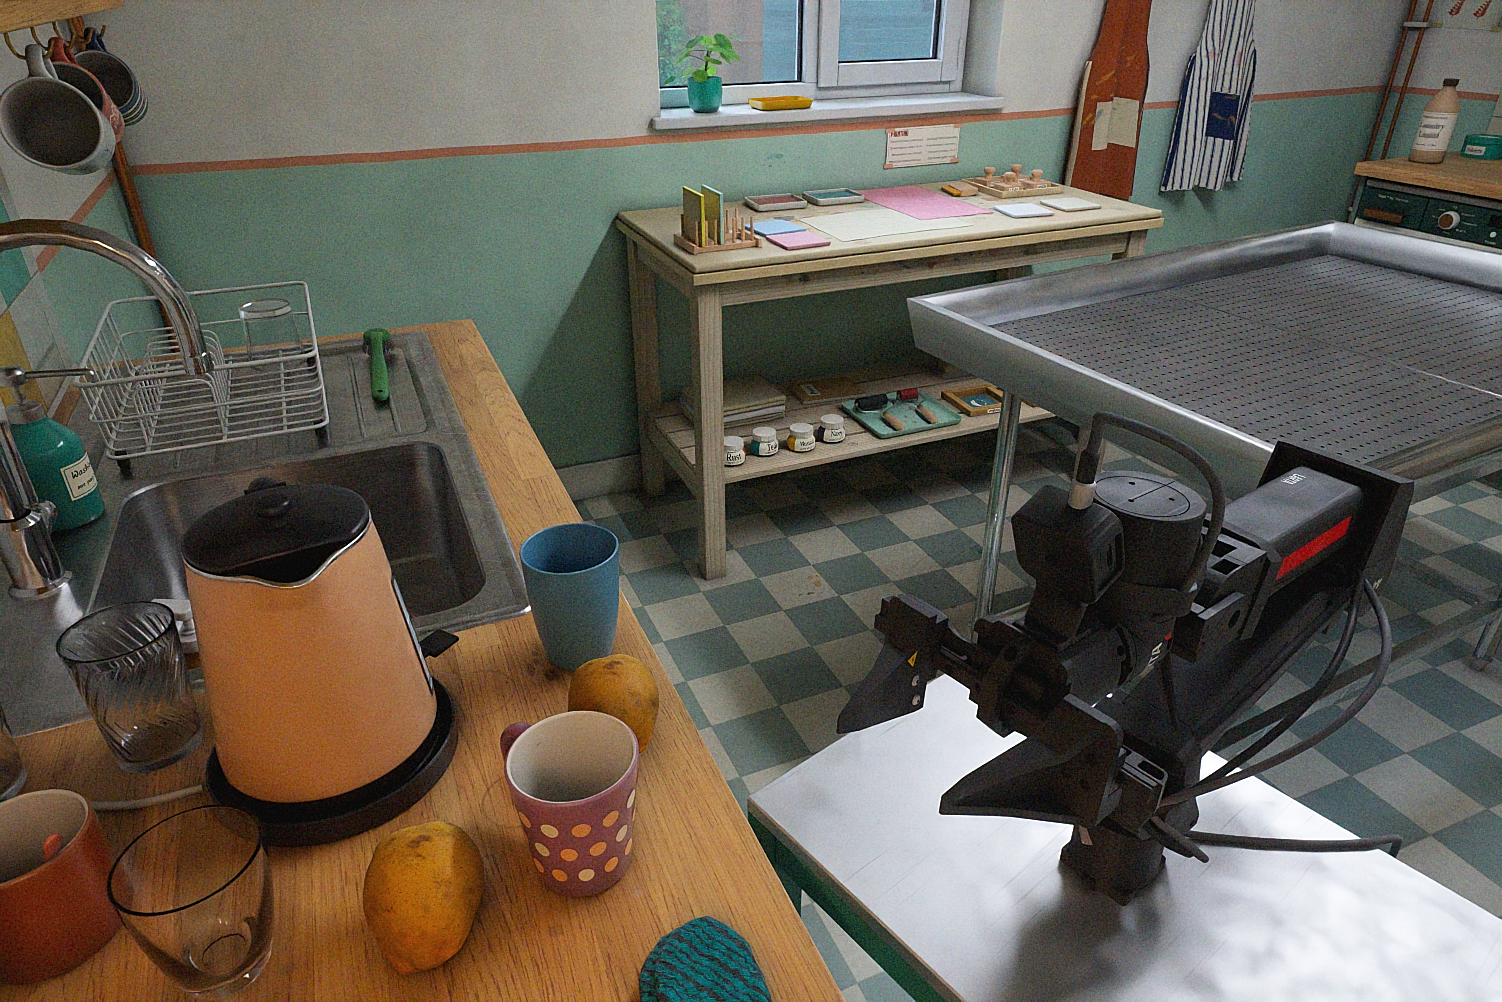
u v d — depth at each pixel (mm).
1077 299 2082
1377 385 1676
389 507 1303
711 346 2306
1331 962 640
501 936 625
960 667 502
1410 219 3104
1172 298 2128
